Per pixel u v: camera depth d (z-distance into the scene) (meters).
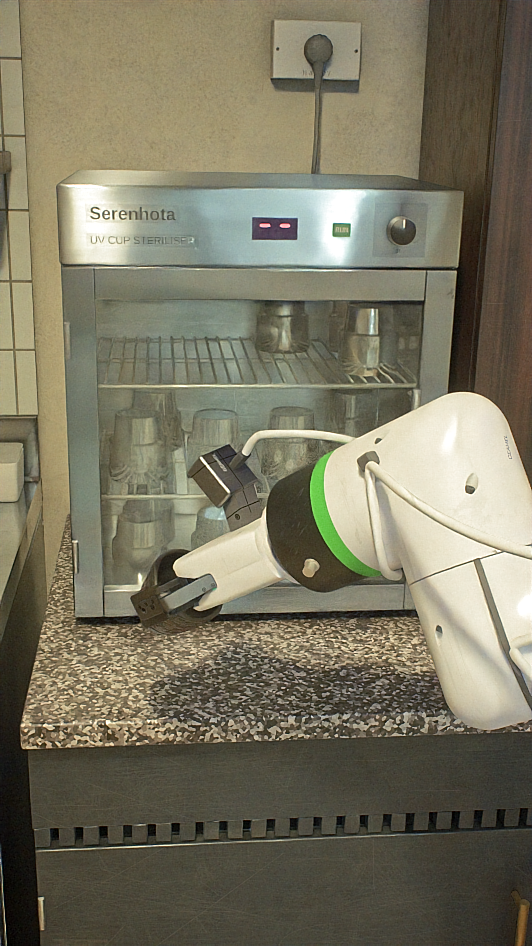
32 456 1.618
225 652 1.240
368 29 1.487
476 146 1.273
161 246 1.151
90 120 1.489
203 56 1.477
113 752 1.126
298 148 1.528
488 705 0.713
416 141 1.541
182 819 1.160
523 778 1.187
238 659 1.225
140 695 1.143
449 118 1.388
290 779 1.158
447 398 0.752
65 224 1.134
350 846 1.192
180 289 1.168
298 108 1.511
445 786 1.180
